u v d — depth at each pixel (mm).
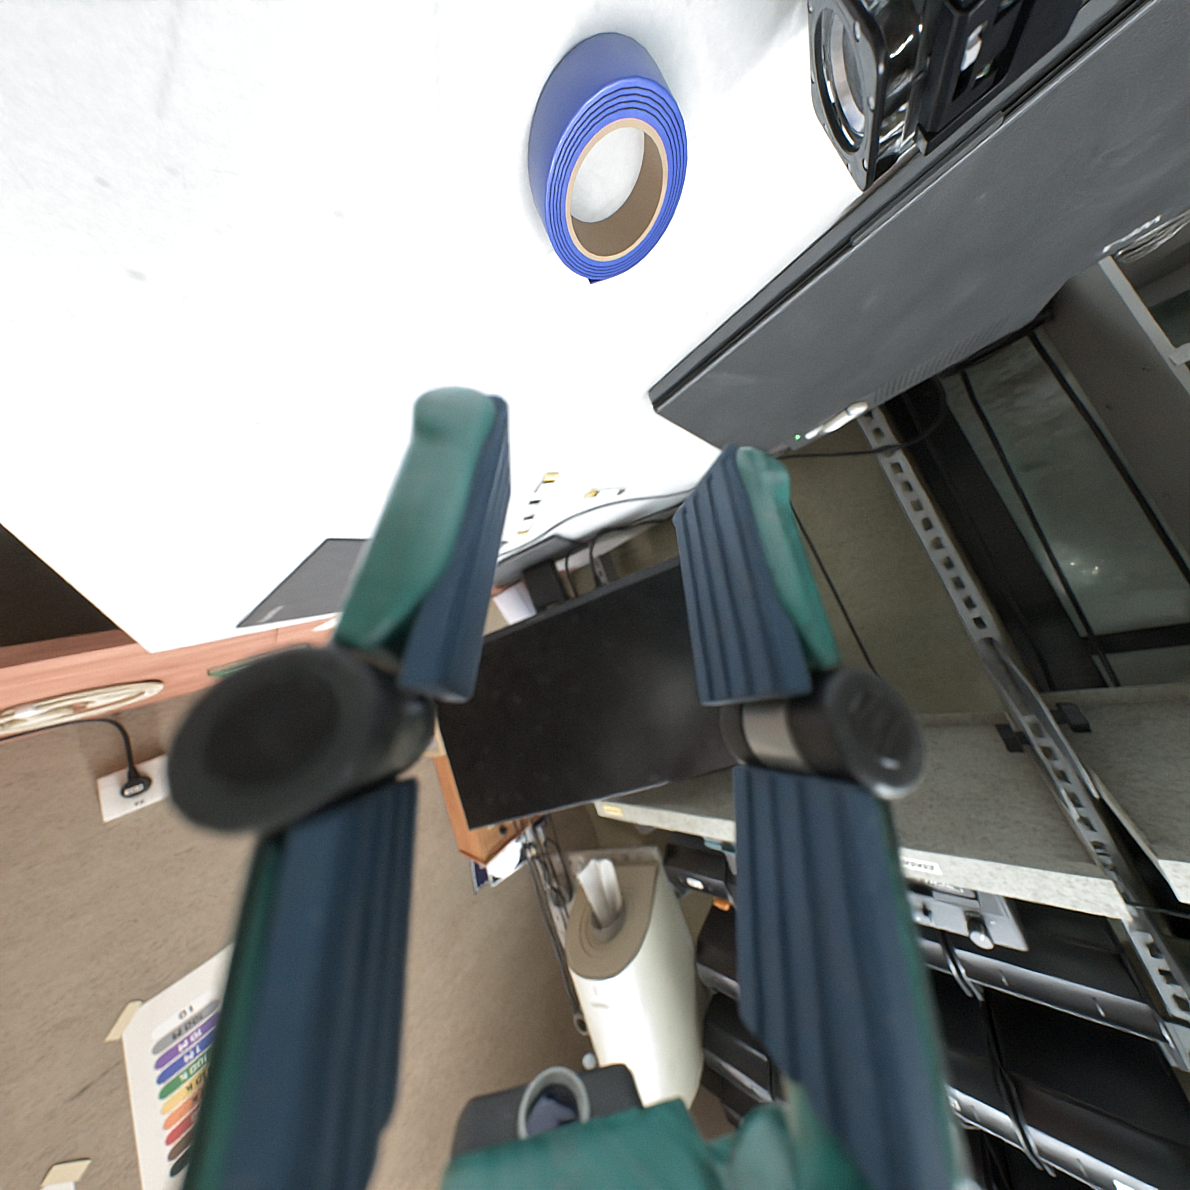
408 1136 772
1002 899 367
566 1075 58
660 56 108
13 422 137
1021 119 150
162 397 148
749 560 51
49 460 156
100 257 104
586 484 426
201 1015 653
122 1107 576
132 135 87
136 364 134
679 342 239
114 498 188
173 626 372
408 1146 767
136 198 96
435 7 86
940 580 550
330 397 179
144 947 639
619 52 98
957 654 599
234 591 347
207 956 680
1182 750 336
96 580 250
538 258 152
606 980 681
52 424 143
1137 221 239
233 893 727
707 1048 701
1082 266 269
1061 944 370
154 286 115
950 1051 451
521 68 100
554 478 366
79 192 92
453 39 91
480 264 145
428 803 1018
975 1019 464
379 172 109
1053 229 220
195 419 163
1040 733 510
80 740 669
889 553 640
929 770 458
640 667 584
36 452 151
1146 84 152
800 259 204
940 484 547
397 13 85
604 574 962
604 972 691
